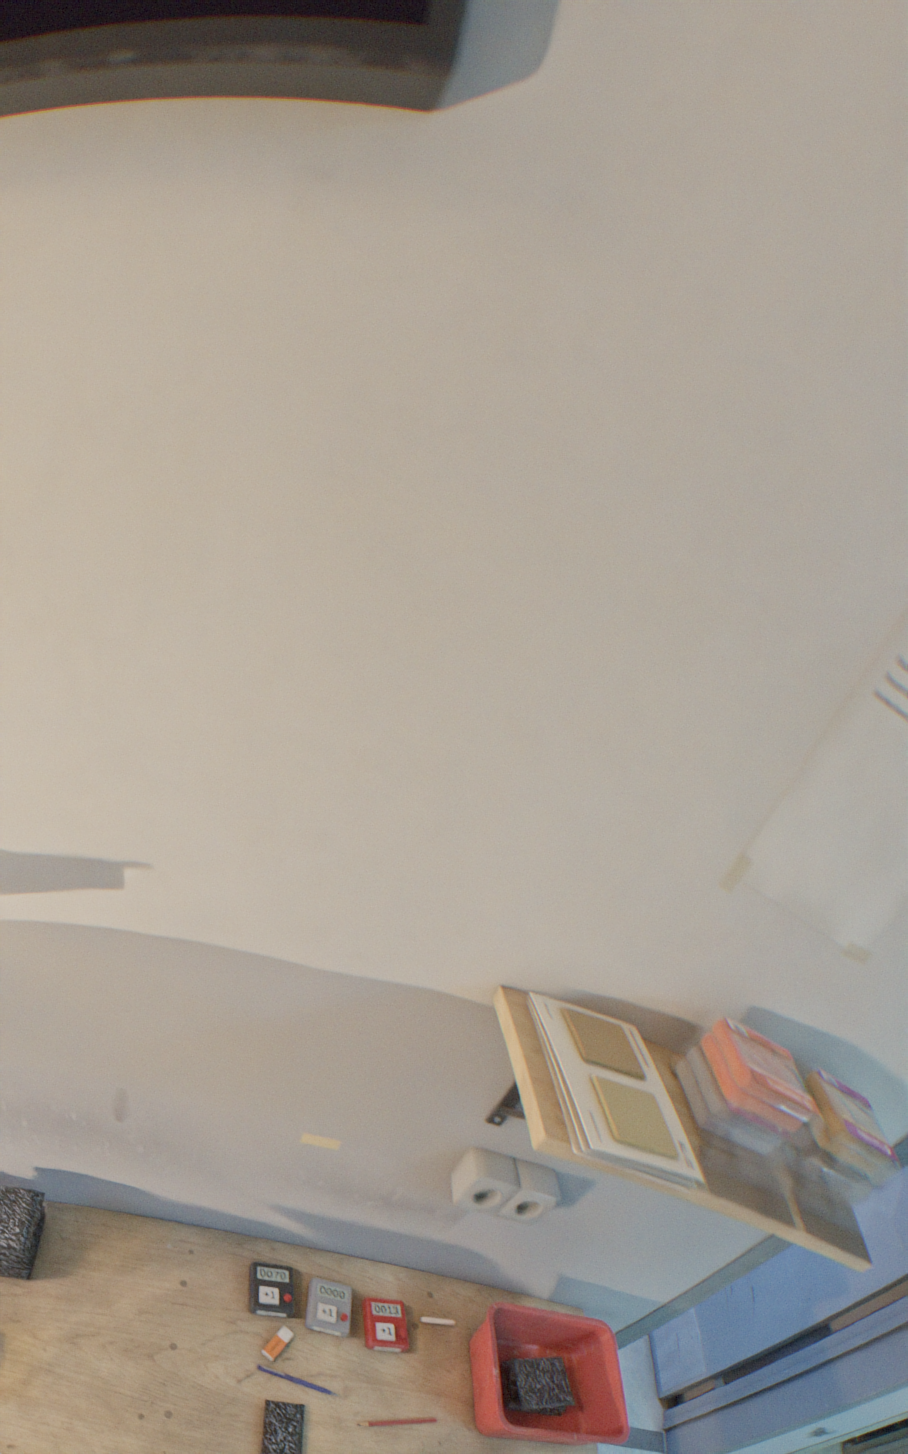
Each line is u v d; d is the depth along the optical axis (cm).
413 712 34.4
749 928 36.3
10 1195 102.3
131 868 54.8
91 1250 109.7
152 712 40.2
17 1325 104.5
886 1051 36.6
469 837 42.3
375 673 32.6
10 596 32.6
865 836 22.8
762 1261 73.8
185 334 13.5
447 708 33.1
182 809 48.0
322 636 31.2
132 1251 109.4
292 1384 99.3
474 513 19.3
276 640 32.5
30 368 16.4
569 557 19.2
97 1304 105.7
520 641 26.1
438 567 23.6
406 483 19.1
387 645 30.3
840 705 16.7
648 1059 48.6
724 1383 151.3
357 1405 97.6
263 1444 94.5
